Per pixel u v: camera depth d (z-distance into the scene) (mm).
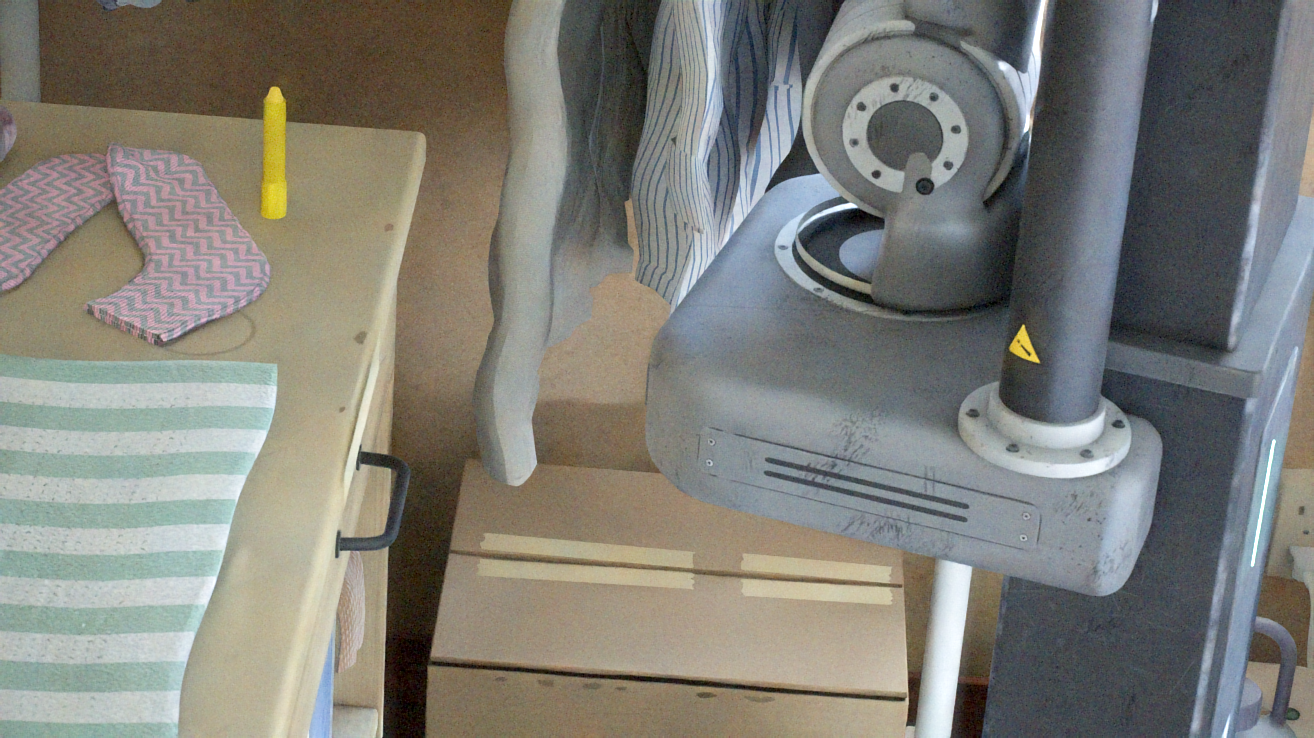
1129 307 1765
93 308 1962
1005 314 1857
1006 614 1854
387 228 2088
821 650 2533
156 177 2104
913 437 1743
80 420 1842
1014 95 1800
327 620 1944
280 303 1994
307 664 1851
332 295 2007
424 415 2898
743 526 2682
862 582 2623
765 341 1811
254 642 1679
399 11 2724
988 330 1839
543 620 2545
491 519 2667
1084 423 1715
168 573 1710
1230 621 1873
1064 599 1837
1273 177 1753
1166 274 1750
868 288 1853
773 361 1792
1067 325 1686
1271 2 1667
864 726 2505
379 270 2039
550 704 2508
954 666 2638
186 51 2749
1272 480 1929
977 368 1800
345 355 1943
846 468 1758
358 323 1978
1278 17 1669
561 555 2626
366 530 2337
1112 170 1649
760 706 2501
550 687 2501
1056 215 1661
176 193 2092
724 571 2623
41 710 1601
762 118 2457
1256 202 1717
